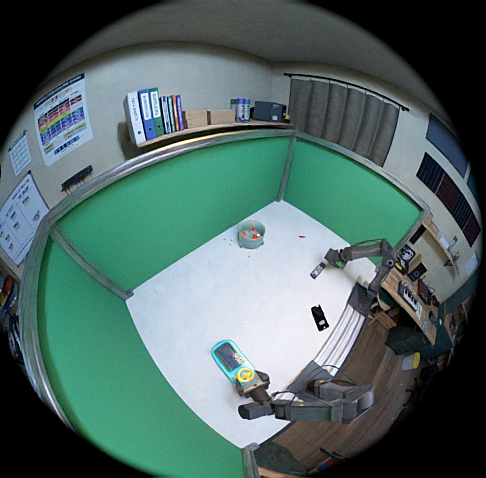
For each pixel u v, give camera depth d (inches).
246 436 10.46
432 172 15.33
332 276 33.17
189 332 25.45
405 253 35.42
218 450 5.98
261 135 27.80
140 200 21.23
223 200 35.35
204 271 34.83
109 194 16.74
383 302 39.70
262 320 27.29
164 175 21.72
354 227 36.41
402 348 26.74
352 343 20.51
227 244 40.27
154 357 21.15
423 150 15.20
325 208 42.06
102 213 17.30
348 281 31.80
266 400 12.18
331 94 31.53
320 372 17.63
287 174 45.52
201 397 16.72
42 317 4.31
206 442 7.19
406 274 34.93
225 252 38.53
